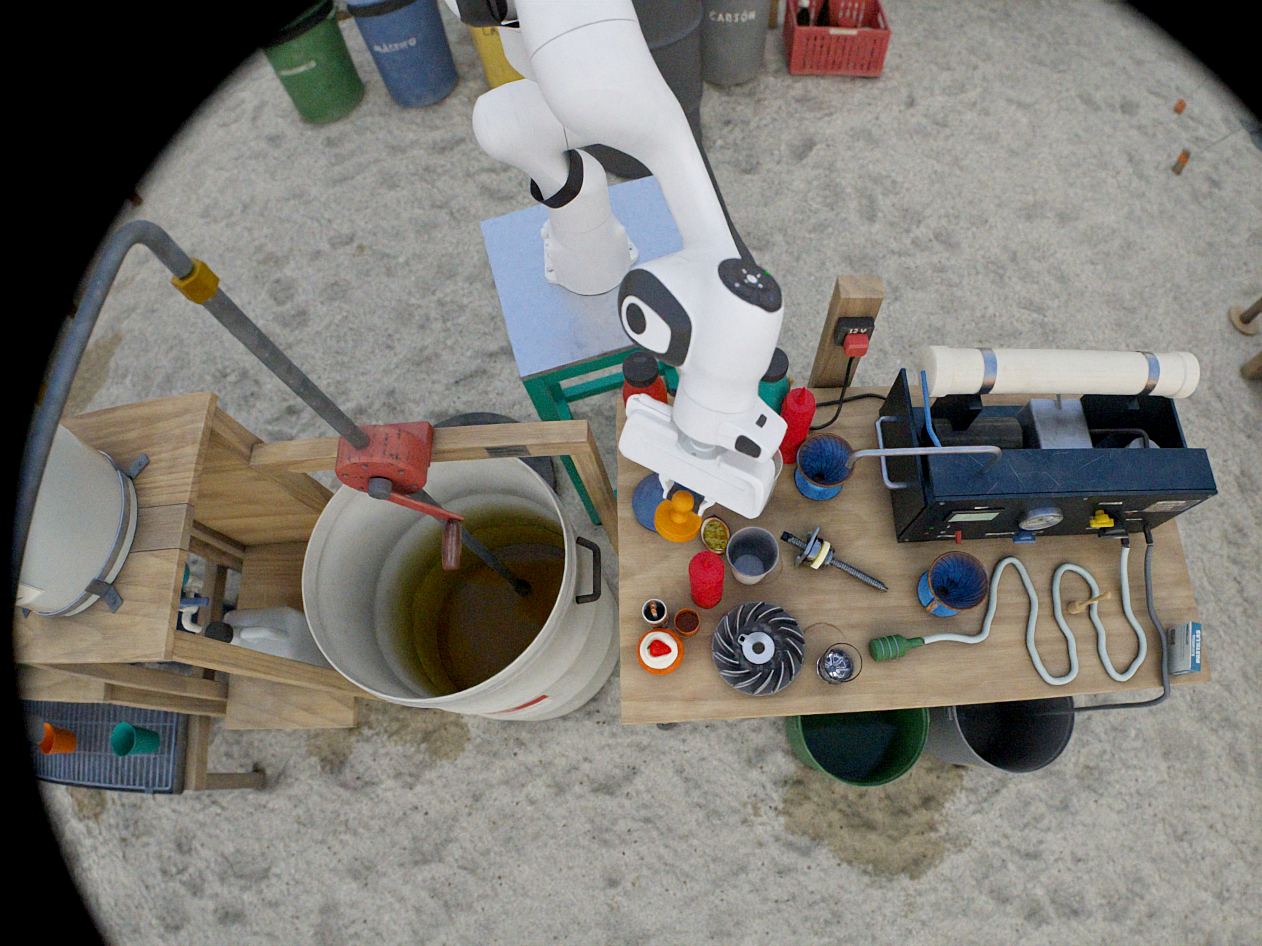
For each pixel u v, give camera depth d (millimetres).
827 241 2172
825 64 2416
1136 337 2111
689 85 1968
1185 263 2220
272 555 1456
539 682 1229
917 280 2138
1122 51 2608
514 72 2239
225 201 2209
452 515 997
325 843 1619
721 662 994
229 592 1793
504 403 1972
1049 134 2377
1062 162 2333
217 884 1574
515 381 1995
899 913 1615
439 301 2073
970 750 1373
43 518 641
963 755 1466
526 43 510
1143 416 1057
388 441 858
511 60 715
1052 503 913
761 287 576
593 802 1671
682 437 740
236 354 2012
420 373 1998
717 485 760
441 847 1629
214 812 1626
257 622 1203
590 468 1113
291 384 679
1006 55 2518
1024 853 1659
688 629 1026
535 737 1711
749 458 736
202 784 1408
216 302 537
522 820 1654
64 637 776
